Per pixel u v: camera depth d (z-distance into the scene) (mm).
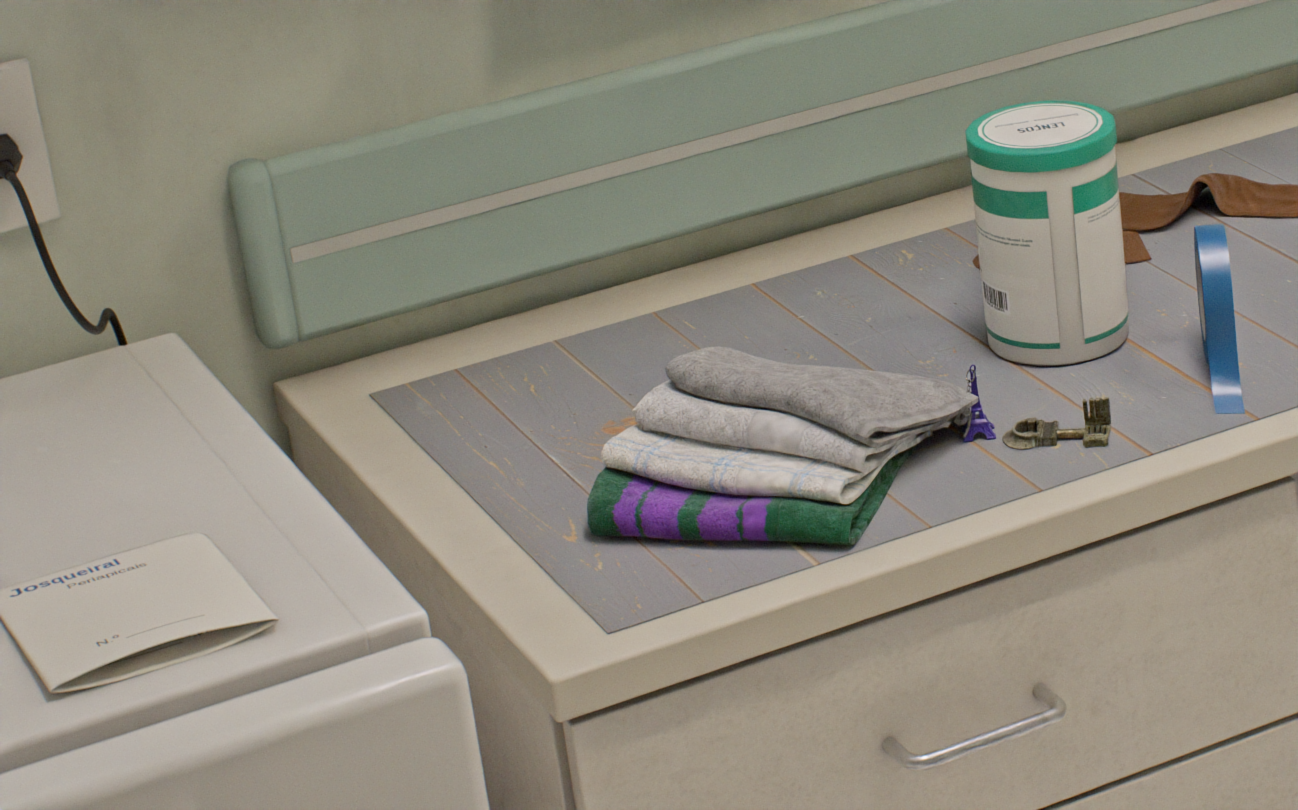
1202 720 2224
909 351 2349
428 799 1868
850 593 2043
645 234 2491
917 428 2158
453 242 2418
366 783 1847
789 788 2080
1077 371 2291
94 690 1856
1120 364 2295
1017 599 2120
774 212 2578
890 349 2355
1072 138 2255
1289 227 2494
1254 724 2247
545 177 2438
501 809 2161
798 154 2533
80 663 1863
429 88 2411
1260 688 2240
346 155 2359
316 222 2363
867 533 2095
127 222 2333
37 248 2181
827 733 2081
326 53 2365
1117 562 2150
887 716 2099
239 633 1897
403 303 2414
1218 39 2686
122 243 2335
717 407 2167
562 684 1964
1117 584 2155
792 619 2028
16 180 2200
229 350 2398
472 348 2431
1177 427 2194
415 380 2384
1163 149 2674
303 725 1819
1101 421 2196
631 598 2044
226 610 1907
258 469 2106
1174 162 2641
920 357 2338
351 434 2311
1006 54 2595
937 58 2566
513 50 2433
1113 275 2296
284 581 1958
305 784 1829
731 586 2046
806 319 2419
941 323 2389
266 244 2349
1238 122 2714
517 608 2049
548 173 2438
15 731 1821
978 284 2449
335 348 2437
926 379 2215
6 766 1811
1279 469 2175
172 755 1792
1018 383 2282
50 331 2330
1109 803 2207
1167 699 2204
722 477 2116
